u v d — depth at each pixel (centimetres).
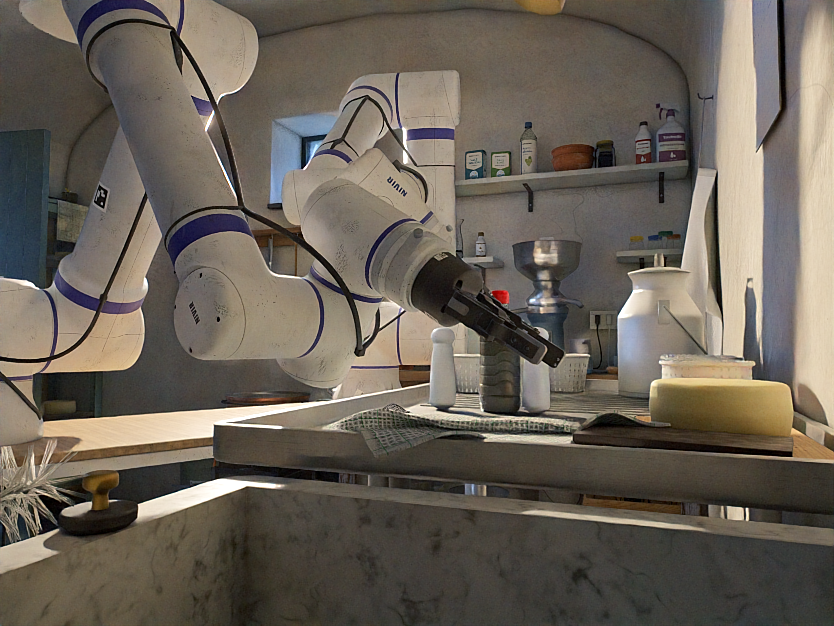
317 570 50.8
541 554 44.7
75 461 100.0
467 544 46.6
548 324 259.5
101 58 83.3
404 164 112.5
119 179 106.2
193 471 314.5
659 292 127.3
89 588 38.5
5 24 308.1
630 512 45.7
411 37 322.1
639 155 268.0
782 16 88.3
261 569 52.7
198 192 71.8
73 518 39.5
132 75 79.5
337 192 76.8
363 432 57.4
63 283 112.9
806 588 39.0
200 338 64.9
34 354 110.7
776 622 39.4
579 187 288.3
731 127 142.1
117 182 106.4
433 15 318.5
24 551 36.6
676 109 264.1
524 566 45.1
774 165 96.1
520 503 48.1
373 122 138.4
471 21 311.0
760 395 59.0
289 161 365.8
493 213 302.2
